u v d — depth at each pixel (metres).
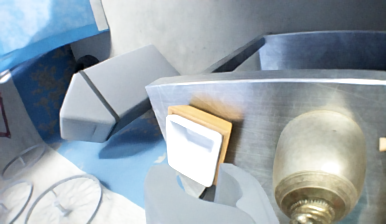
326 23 0.732
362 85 0.153
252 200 0.117
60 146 1.674
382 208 0.182
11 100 1.660
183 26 1.202
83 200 0.922
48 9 1.124
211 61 1.225
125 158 1.207
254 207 0.110
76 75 0.976
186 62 1.339
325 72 0.196
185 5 1.113
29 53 1.080
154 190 0.126
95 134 1.079
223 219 0.101
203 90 0.281
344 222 0.237
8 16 0.891
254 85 0.232
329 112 0.184
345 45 0.589
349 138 0.152
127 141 1.410
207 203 0.115
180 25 1.210
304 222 0.135
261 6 0.878
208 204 0.114
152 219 0.113
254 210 0.108
